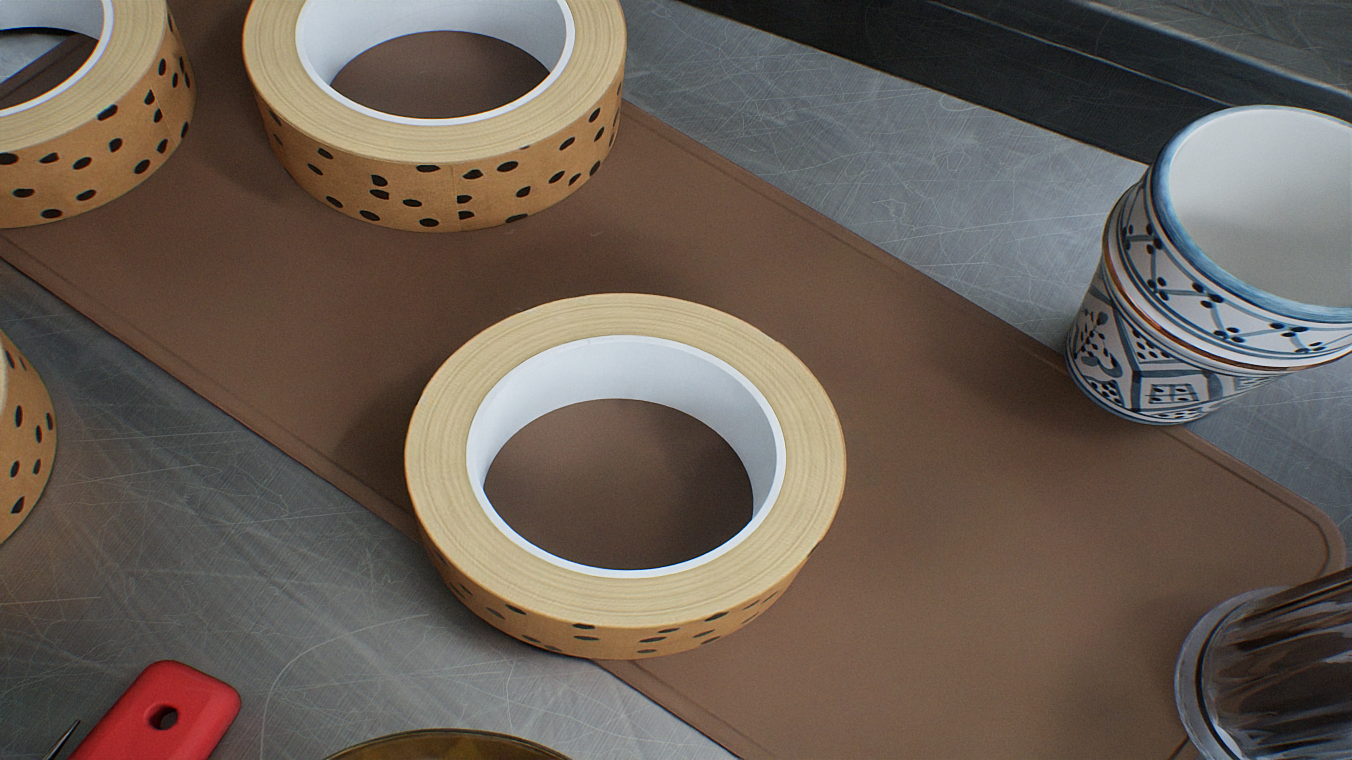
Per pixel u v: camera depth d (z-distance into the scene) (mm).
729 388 444
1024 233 524
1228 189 458
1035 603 462
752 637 452
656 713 442
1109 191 535
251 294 492
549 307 441
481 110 529
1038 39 583
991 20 585
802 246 513
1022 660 454
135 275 492
